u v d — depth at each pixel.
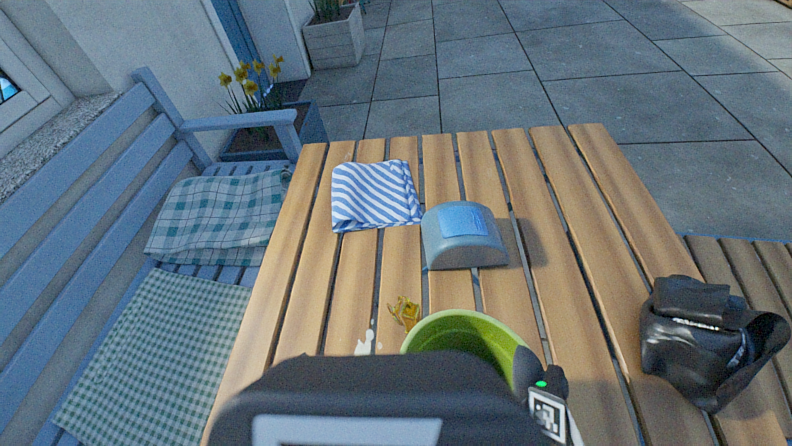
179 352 0.738
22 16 0.852
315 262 0.486
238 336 0.431
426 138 0.626
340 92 2.319
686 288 0.294
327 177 0.617
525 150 0.538
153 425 0.633
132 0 1.057
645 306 0.315
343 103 2.198
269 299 0.460
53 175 0.763
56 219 0.823
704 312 0.263
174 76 1.242
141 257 1.079
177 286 0.882
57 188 0.771
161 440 0.608
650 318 0.298
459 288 0.403
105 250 0.889
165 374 0.707
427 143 0.615
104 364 0.754
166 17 1.203
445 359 0.057
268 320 0.437
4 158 0.839
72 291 0.796
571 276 0.376
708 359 0.252
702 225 1.020
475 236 0.388
